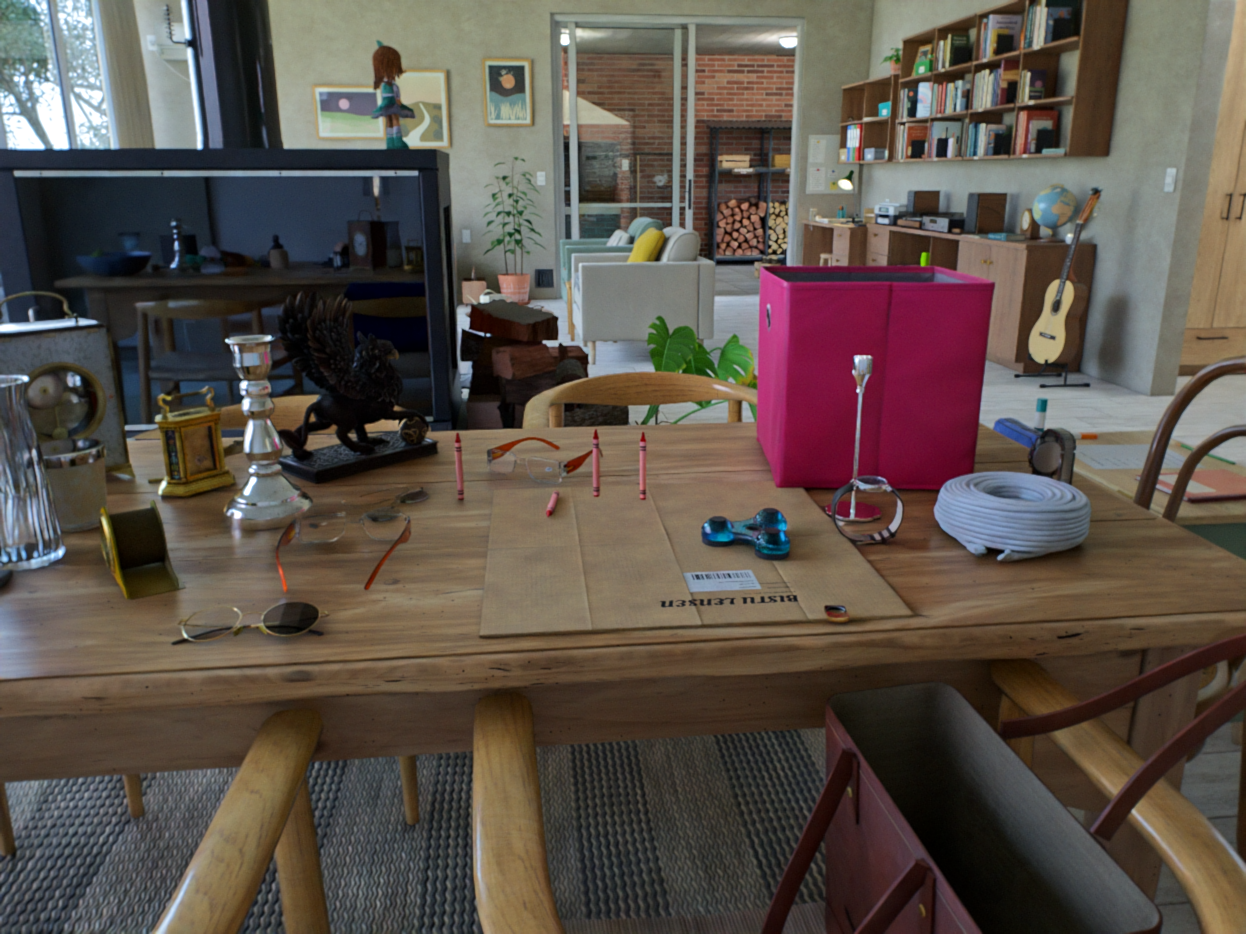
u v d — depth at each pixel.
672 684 0.985
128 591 1.024
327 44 8.840
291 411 2.096
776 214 13.252
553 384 3.157
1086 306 5.994
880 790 0.793
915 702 0.942
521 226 9.487
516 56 9.055
